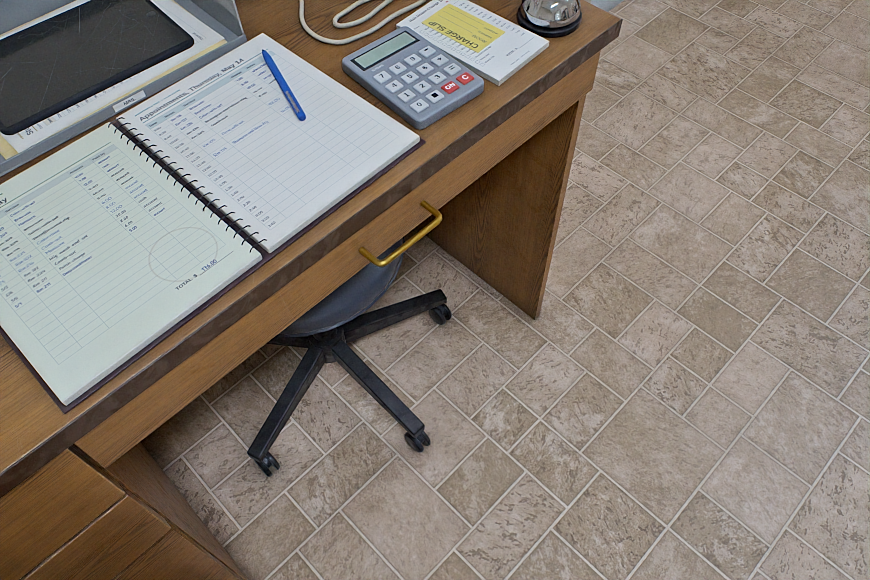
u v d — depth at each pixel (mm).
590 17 874
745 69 1958
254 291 644
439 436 1341
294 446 1335
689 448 1318
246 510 1266
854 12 2103
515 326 1482
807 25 2070
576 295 1525
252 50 831
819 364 1416
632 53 2010
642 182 1716
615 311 1499
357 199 704
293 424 1362
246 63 816
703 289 1528
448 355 1444
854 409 1357
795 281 1536
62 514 638
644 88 1920
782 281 1536
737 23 2083
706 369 1414
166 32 845
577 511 1253
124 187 704
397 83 780
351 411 1375
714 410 1362
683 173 1731
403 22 862
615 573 1191
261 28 874
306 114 763
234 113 766
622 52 2013
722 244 1599
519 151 1156
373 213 715
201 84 796
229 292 640
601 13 879
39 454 562
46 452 567
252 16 890
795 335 1456
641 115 1857
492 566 1202
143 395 621
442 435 1342
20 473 559
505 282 1481
